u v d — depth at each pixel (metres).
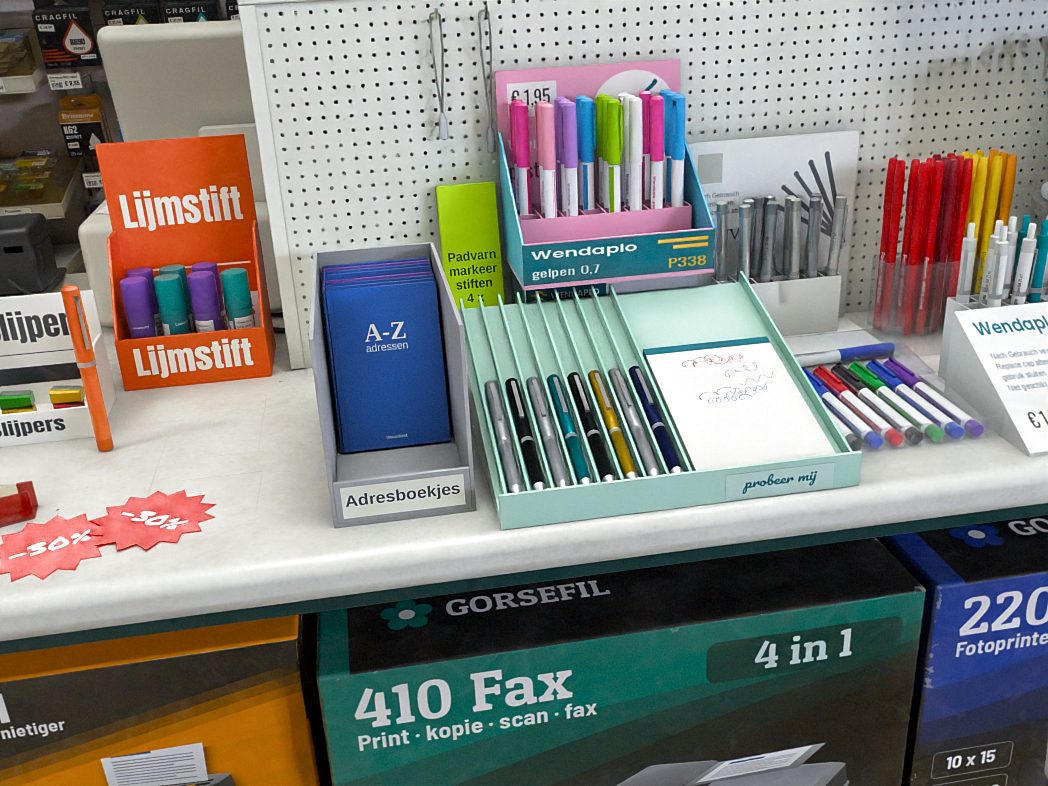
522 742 0.810
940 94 1.012
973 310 0.855
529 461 0.740
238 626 0.794
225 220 1.011
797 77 0.981
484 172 0.966
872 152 1.023
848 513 0.743
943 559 0.857
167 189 0.991
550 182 0.912
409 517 0.730
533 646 0.779
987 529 0.896
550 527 0.715
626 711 0.816
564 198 0.941
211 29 1.079
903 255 0.994
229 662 0.776
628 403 0.784
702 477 0.723
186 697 0.782
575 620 0.805
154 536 0.723
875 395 0.858
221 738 0.801
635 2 0.930
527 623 0.804
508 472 0.731
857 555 0.871
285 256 0.964
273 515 0.745
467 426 0.711
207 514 0.750
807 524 0.741
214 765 0.810
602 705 0.810
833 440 0.772
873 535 0.770
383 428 0.824
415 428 0.828
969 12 0.985
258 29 0.887
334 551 0.697
